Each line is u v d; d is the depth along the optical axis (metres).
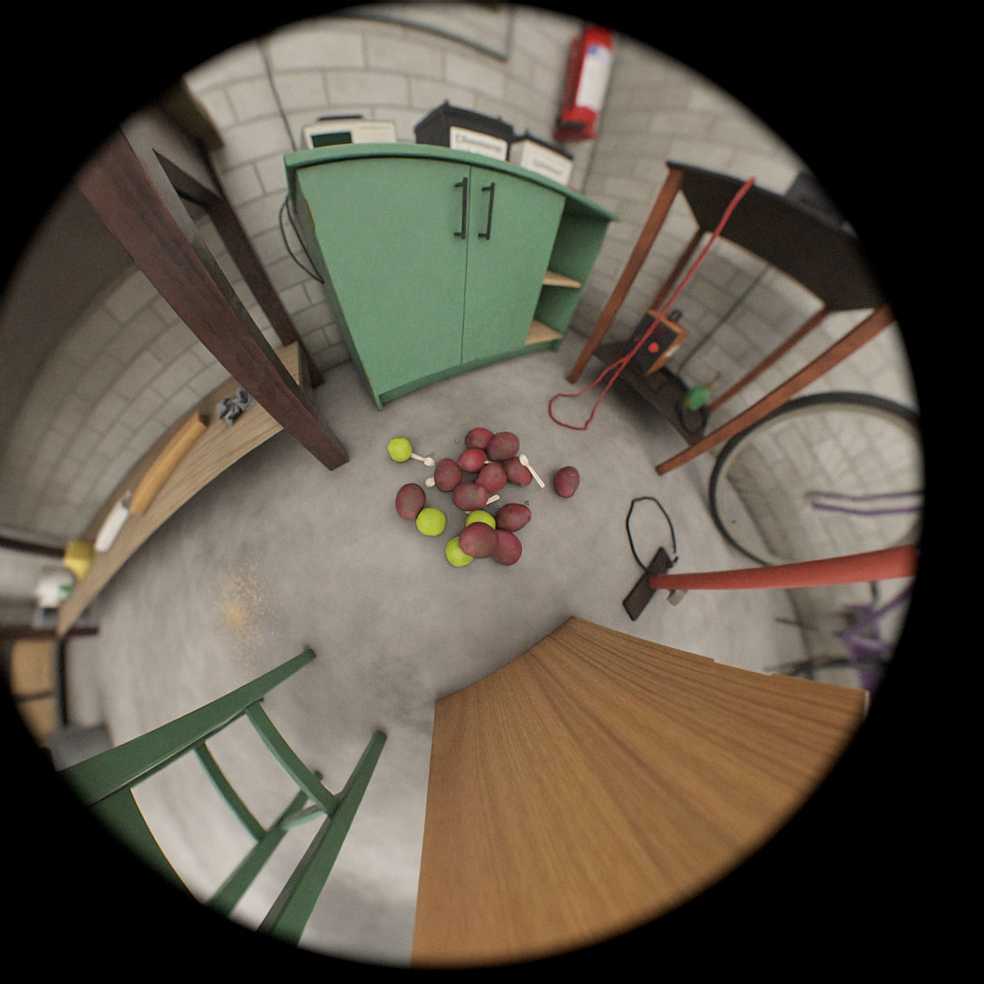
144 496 0.238
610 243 0.453
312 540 0.445
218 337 0.146
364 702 0.283
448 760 0.139
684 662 0.096
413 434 0.576
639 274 0.454
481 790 0.086
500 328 0.534
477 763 0.124
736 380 0.327
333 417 0.624
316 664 0.315
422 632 0.359
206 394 0.481
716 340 0.334
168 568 0.371
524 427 0.582
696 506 0.441
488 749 0.140
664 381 0.497
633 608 0.332
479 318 0.471
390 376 0.510
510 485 0.499
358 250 0.215
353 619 0.368
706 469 0.508
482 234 0.252
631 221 0.309
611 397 0.667
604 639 0.226
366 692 0.295
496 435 0.461
